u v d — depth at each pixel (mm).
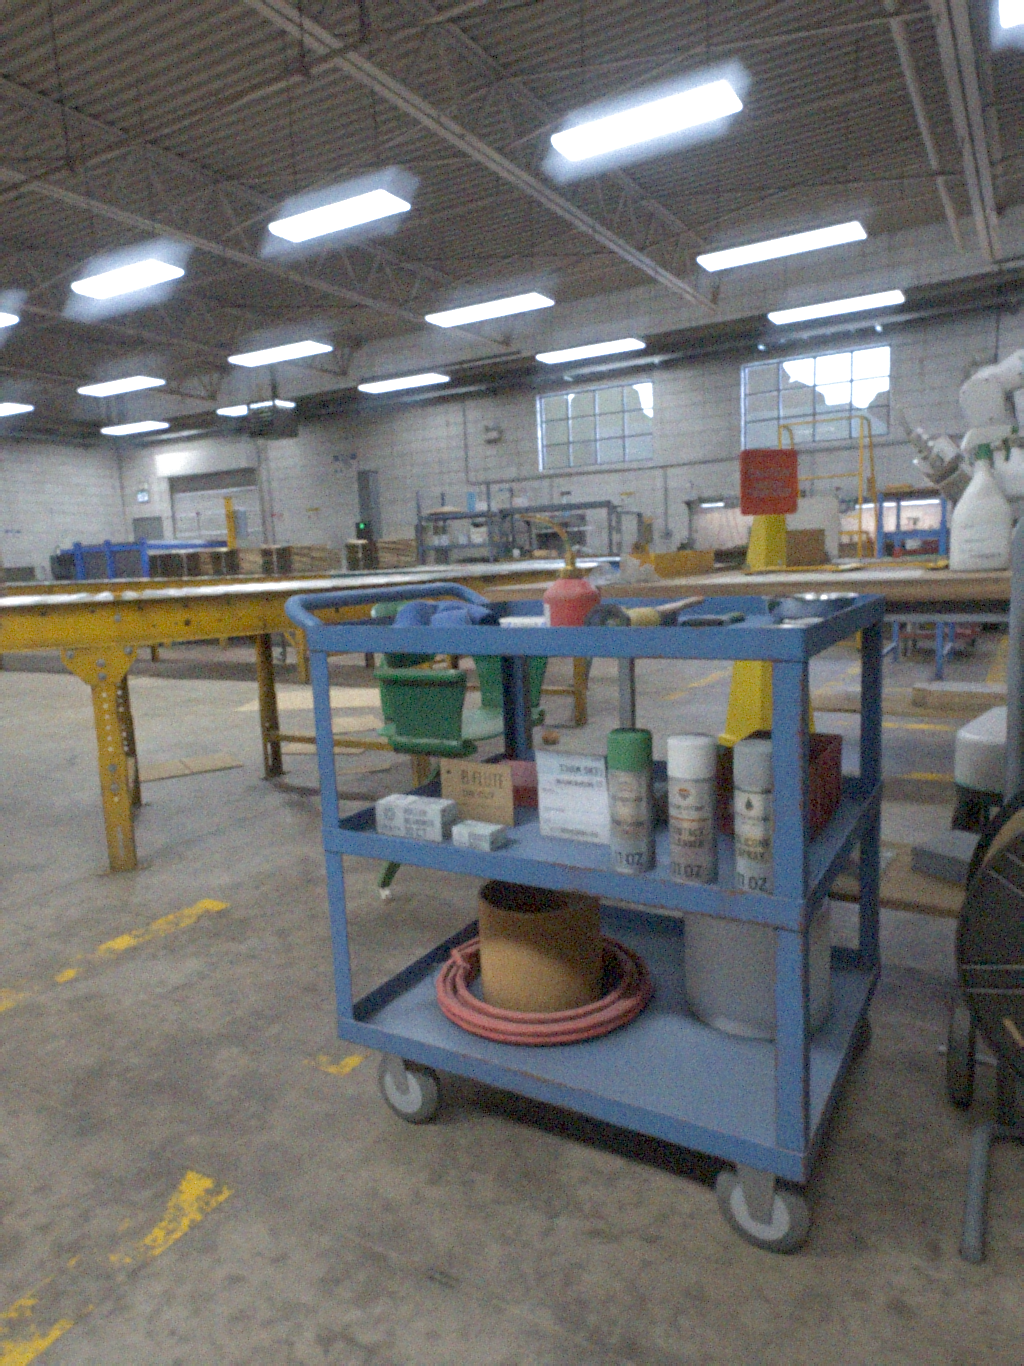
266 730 3922
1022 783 1313
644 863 1259
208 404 18422
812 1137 1123
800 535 2244
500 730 2381
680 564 2260
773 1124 1207
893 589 1616
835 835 1382
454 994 1599
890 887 1838
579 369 13779
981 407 2426
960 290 11163
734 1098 1266
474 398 15229
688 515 13572
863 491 12338
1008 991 1149
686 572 2300
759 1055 1368
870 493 12021
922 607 1629
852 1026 1374
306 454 17296
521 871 1241
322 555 7499
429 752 2271
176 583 7679
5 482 17942
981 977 1169
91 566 11313
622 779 1244
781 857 1053
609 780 1265
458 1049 1421
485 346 14976
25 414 18250
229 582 7352
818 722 4608
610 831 1279
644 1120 1199
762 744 1144
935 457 2101
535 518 1238
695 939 1465
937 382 11702
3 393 17862
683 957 1702
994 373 2391
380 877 2445
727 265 9295
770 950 1387
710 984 1444
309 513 17475
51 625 2689
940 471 2257
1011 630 1289
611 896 1174
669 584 1834
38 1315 1150
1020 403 11279
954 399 11633
